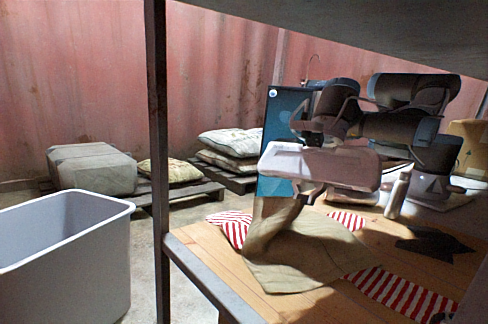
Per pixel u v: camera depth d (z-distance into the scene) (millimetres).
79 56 1854
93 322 823
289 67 2844
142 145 2365
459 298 392
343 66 2419
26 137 1830
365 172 398
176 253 454
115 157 1552
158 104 419
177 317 960
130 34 2009
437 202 730
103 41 1904
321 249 448
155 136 412
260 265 432
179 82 2347
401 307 364
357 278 403
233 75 2652
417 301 376
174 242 484
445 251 500
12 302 578
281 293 379
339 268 422
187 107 2470
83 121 2001
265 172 486
